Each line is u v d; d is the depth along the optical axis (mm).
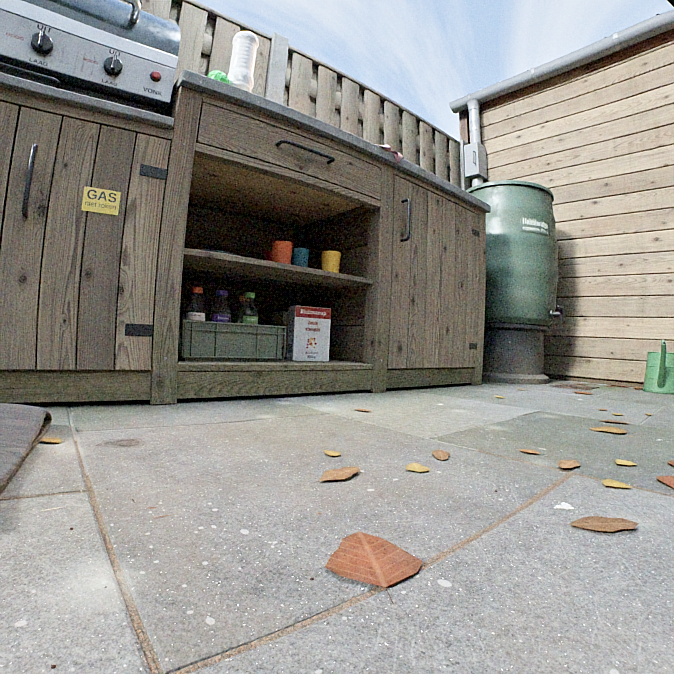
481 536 359
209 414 905
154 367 963
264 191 1381
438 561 315
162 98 935
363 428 847
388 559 311
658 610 224
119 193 877
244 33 1055
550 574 281
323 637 218
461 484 508
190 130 975
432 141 2698
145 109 943
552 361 2424
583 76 2152
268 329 1297
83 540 300
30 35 724
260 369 1165
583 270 2255
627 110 1962
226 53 1663
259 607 244
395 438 765
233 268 1242
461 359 1784
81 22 793
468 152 2763
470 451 676
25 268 760
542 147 2431
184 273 1363
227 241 1665
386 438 763
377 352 1444
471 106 2756
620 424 914
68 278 821
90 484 430
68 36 772
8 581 228
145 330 941
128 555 290
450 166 2796
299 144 1143
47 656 174
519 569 293
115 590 241
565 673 179
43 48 732
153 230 939
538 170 2469
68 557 271
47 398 814
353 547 331
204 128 997
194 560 297
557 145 2342
